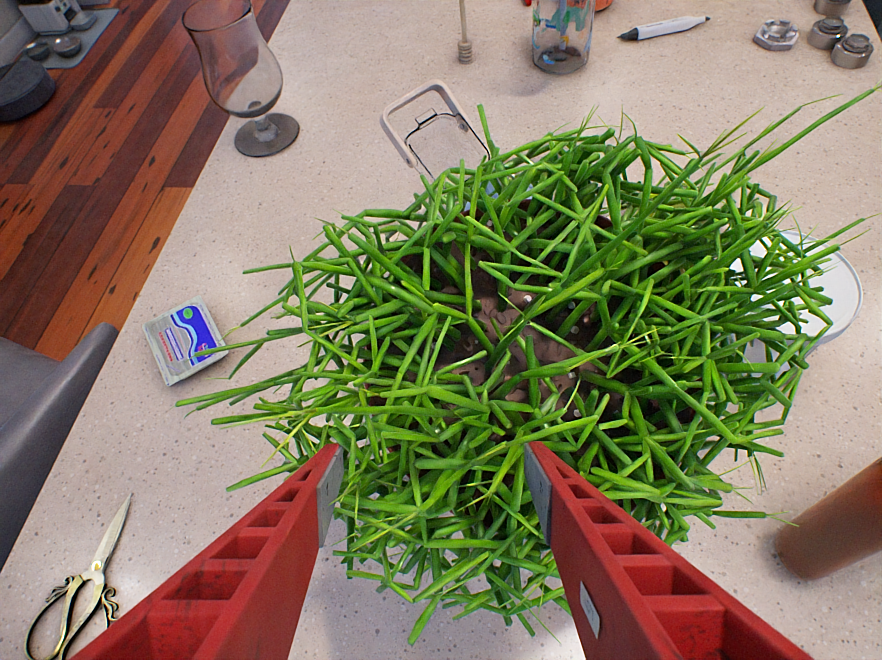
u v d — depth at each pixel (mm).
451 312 232
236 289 629
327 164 722
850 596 410
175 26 2748
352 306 228
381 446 215
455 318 237
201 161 2176
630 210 256
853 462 460
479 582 444
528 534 224
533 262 218
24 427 773
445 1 899
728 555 434
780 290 201
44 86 2480
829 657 392
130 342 606
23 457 768
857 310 417
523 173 238
